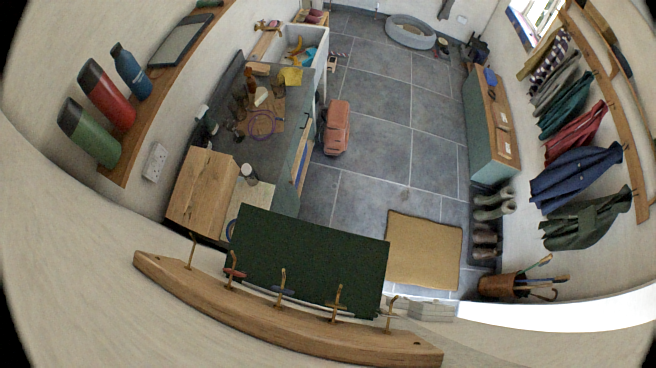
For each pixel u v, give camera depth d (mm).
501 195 1691
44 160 153
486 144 1794
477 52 2387
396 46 2686
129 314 69
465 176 2074
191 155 896
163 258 177
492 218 1834
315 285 341
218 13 678
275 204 1081
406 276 1714
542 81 1304
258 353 111
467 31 2587
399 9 2690
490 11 2125
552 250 996
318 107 2069
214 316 135
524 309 874
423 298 1666
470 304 1475
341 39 2662
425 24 2660
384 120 2238
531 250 1311
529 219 1422
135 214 583
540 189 1107
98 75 296
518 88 1727
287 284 339
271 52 1457
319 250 361
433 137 2206
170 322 93
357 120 2216
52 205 79
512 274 1288
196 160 817
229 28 1053
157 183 796
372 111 2266
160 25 564
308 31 1574
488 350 165
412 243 1818
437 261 1769
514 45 1736
